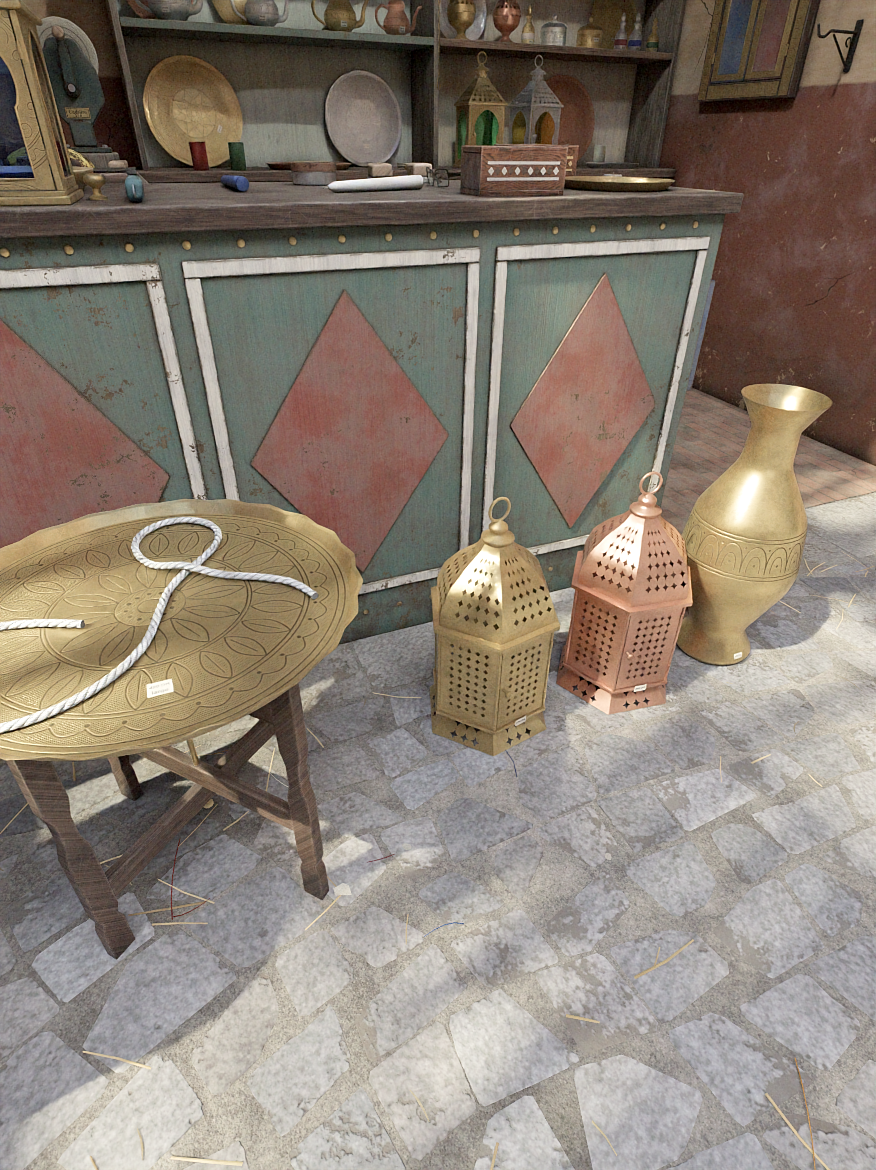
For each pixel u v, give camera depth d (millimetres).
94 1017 820
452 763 1159
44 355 935
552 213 1092
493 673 1082
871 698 1301
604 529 1183
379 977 863
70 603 777
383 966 874
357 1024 815
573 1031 810
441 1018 824
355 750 1177
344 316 1063
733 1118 742
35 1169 699
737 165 2473
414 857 1004
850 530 1861
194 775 931
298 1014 825
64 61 1623
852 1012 833
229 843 1021
